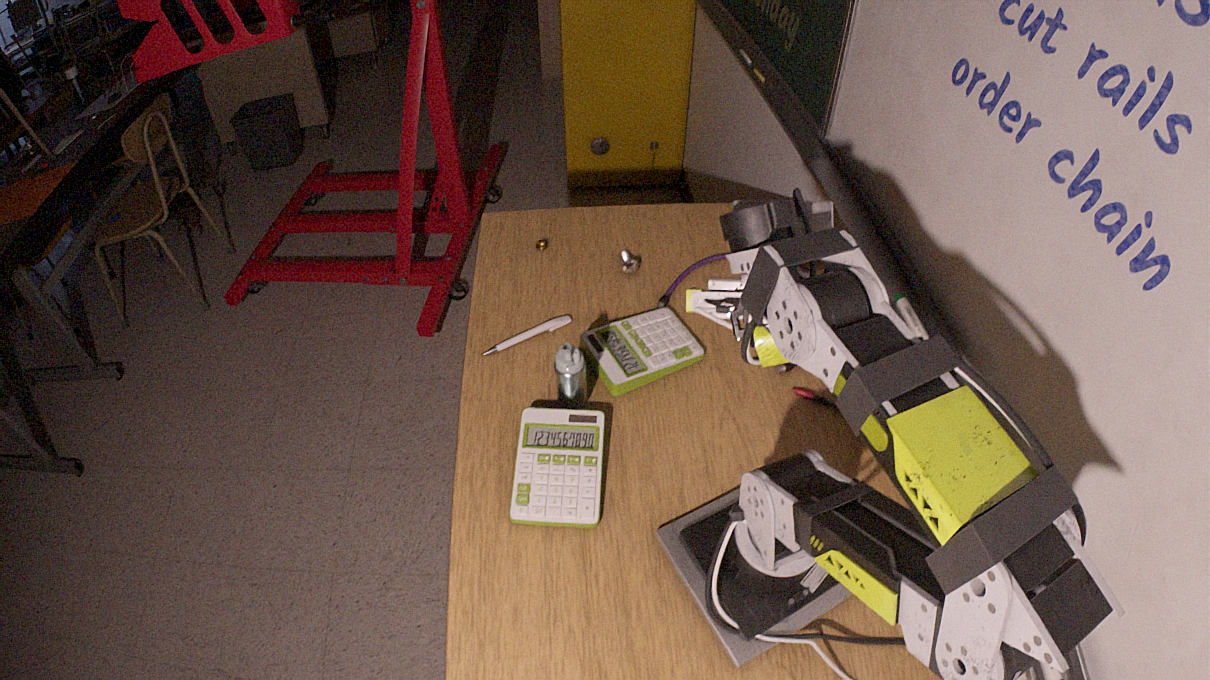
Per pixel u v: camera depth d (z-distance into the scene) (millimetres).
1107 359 381
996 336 543
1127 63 304
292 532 1390
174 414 1622
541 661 556
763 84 1100
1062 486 251
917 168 667
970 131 544
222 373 1736
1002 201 509
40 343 1834
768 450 721
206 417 1619
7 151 2573
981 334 570
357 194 2380
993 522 247
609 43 1855
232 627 1202
